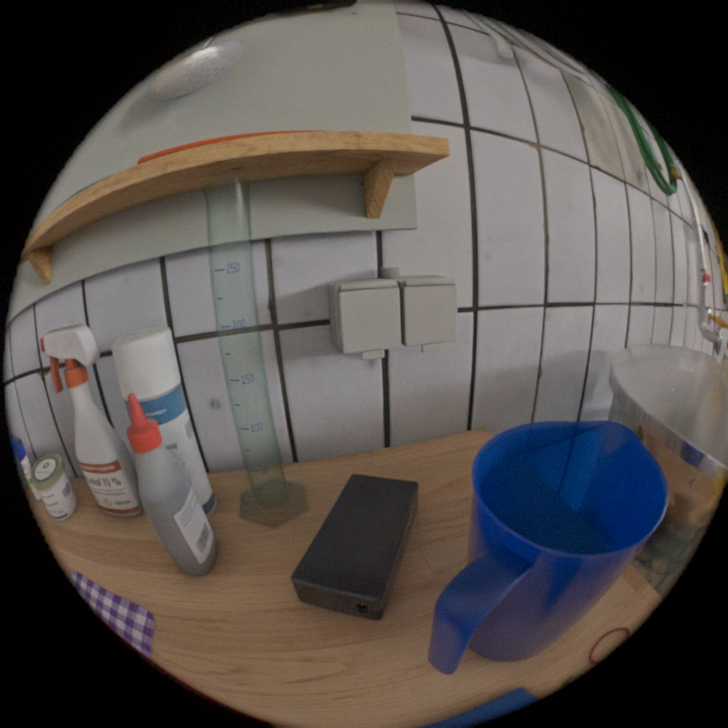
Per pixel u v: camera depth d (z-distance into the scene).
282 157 0.230
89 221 0.237
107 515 0.291
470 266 0.419
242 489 0.373
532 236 0.428
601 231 0.457
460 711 0.115
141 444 0.210
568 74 0.339
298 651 0.181
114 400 0.350
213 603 0.215
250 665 0.160
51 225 0.163
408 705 0.130
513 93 0.347
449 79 0.324
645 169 0.447
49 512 0.231
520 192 0.402
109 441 0.280
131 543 0.261
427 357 0.443
